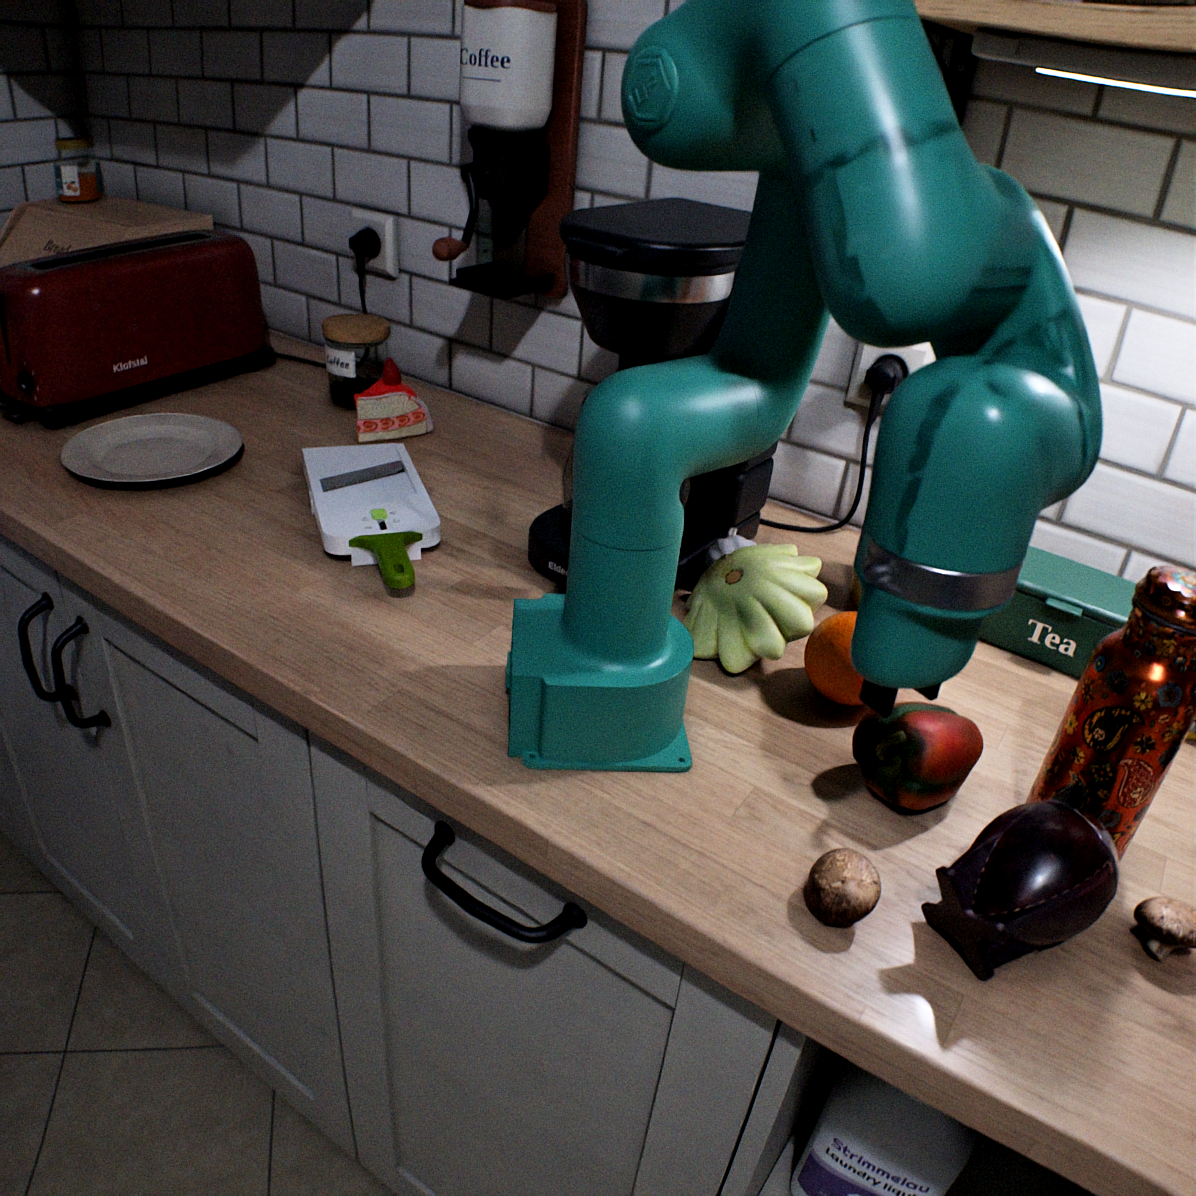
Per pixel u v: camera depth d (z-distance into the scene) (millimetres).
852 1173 749
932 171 386
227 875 1042
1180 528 872
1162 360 825
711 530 951
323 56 1246
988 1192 839
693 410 586
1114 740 571
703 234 761
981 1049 508
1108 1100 480
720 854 621
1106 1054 505
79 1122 1259
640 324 767
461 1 1092
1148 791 583
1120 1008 533
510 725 670
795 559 797
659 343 783
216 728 908
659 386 579
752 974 555
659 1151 735
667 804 657
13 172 1552
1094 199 805
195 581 858
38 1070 1317
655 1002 670
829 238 410
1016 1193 838
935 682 469
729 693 776
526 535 990
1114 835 602
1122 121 766
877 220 391
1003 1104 481
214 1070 1361
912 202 386
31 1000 1417
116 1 1446
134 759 1060
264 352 1355
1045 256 421
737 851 624
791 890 599
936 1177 705
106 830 1210
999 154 838
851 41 385
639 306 752
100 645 976
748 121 472
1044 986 547
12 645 1171
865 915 562
